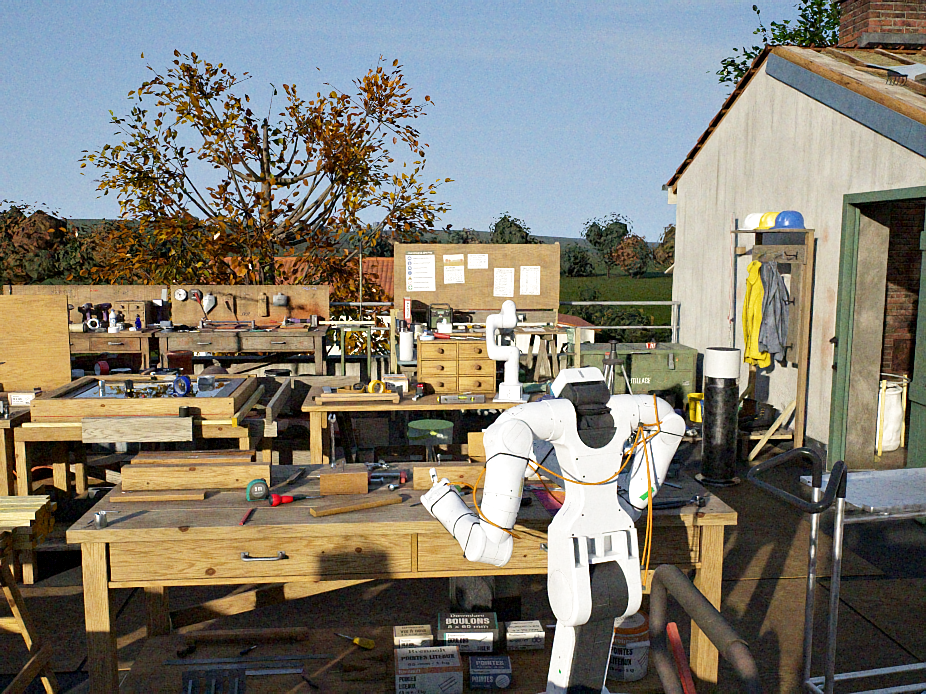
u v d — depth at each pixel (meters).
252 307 8.650
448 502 2.222
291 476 3.012
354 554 2.590
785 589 4.143
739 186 7.914
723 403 5.846
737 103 7.944
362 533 2.566
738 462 6.599
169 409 4.177
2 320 4.793
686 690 1.189
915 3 7.509
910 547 4.753
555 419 2.075
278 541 2.562
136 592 4.076
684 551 2.691
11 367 4.830
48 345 4.834
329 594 4.062
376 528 2.568
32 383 4.853
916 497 2.617
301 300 8.688
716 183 8.458
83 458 4.909
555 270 8.876
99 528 2.500
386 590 4.112
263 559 2.523
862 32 7.489
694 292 9.080
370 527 2.566
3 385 4.839
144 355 7.975
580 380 2.160
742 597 4.047
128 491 2.875
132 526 2.520
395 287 8.739
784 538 4.864
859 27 7.632
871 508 2.456
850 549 4.718
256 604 3.277
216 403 4.196
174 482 2.896
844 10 7.876
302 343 8.105
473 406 4.470
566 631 2.187
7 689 2.847
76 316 8.496
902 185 5.435
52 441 4.483
